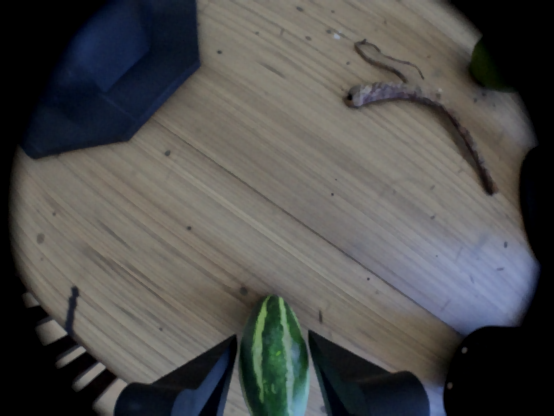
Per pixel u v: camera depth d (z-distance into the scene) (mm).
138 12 147
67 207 156
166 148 172
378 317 169
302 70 198
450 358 170
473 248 189
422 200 190
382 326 168
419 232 185
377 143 194
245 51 195
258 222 171
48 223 152
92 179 162
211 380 91
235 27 198
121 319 149
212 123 180
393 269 177
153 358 147
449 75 220
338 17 215
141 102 166
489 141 212
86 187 160
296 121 188
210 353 107
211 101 183
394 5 230
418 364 166
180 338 151
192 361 98
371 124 196
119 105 164
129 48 158
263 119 185
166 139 173
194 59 178
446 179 197
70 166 161
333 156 187
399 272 177
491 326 151
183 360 149
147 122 174
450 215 191
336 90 198
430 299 176
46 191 156
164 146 172
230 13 201
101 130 159
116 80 167
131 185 165
